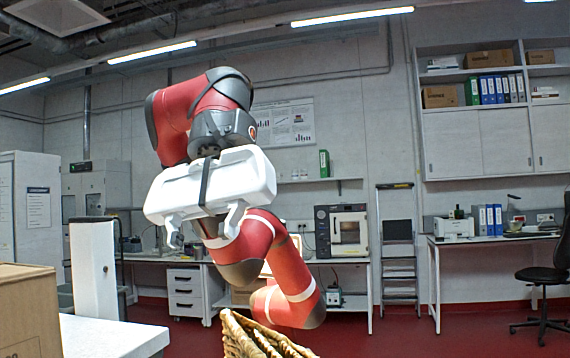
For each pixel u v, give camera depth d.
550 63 3.413
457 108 3.634
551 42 3.518
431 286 3.793
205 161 0.489
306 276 1.054
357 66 4.261
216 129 0.507
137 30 4.184
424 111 3.723
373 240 4.130
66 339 0.326
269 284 1.318
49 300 0.252
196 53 4.148
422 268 3.971
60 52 4.067
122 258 3.903
